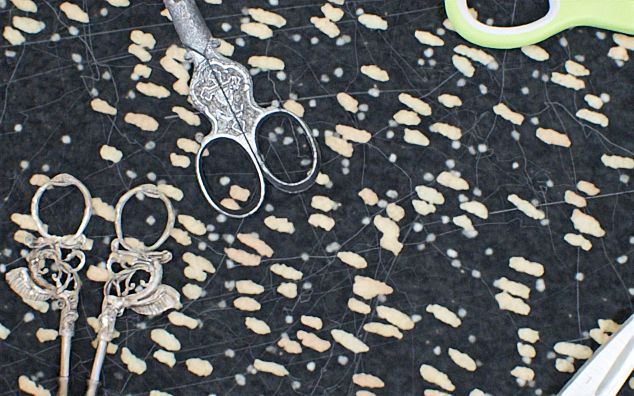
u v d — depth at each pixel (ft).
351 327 2.111
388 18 2.164
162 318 2.110
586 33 2.164
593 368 2.077
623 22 2.123
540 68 2.157
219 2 2.164
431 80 2.154
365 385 2.101
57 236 2.122
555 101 2.152
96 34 2.157
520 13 2.167
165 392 2.097
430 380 2.103
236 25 2.161
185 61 2.154
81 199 2.129
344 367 2.104
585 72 2.157
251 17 2.162
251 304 2.113
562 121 2.148
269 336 2.108
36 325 2.107
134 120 2.143
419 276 2.120
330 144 2.141
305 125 2.130
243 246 2.123
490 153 2.142
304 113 2.146
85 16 2.160
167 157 2.137
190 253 2.121
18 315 2.108
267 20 2.162
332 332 2.110
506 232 2.129
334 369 2.103
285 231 2.126
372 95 2.150
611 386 2.082
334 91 2.151
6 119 2.141
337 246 2.124
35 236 2.122
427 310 2.114
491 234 2.128
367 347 2.108
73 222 2.125
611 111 2.151
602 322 2.115
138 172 2.134
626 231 2.130
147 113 2.144
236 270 2.119
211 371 2.102
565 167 2.141
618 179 2.139
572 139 2.145
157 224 2.125
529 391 2.102
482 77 2.155
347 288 2.117
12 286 2.102
